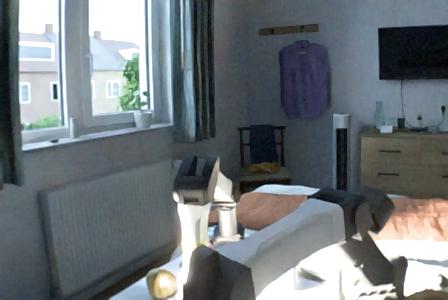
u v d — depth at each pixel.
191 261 0.445
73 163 1.997
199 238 0.901
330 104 3.497
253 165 3.199
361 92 3.364
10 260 1.622
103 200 2.073
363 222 0.549
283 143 3.476
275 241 0.459
